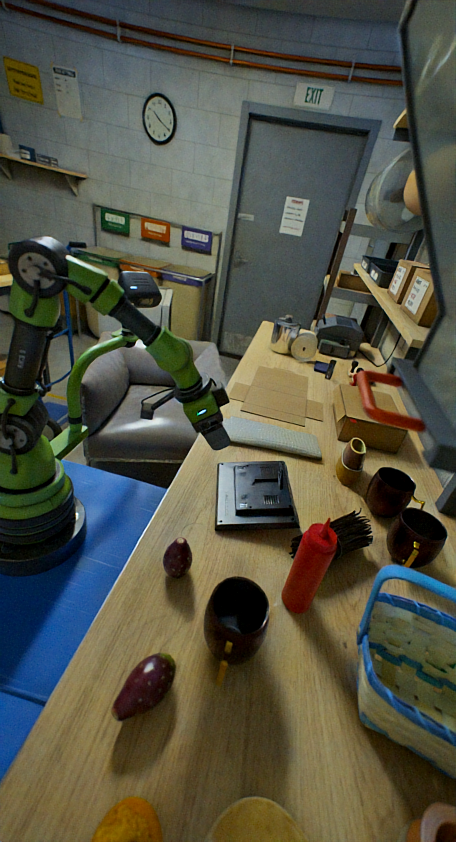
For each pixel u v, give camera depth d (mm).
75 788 410
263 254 3491
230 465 878
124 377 1905
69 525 703
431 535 735
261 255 3499
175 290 3294
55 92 3165
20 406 529
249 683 510
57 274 443
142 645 528
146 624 553
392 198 1561
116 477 900
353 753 471
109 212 3455
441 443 266
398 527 699
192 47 2832
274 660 540
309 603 596
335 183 3102
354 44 2646
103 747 437
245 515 736
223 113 2962
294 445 998
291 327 1626
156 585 608
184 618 569
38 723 447
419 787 460
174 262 3611
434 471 1047
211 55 2797
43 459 600
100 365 1717
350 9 2506
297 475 925
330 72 2727
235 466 854
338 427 1133
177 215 3393
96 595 641
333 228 3261
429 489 968
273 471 835
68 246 1992
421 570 730
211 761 441
